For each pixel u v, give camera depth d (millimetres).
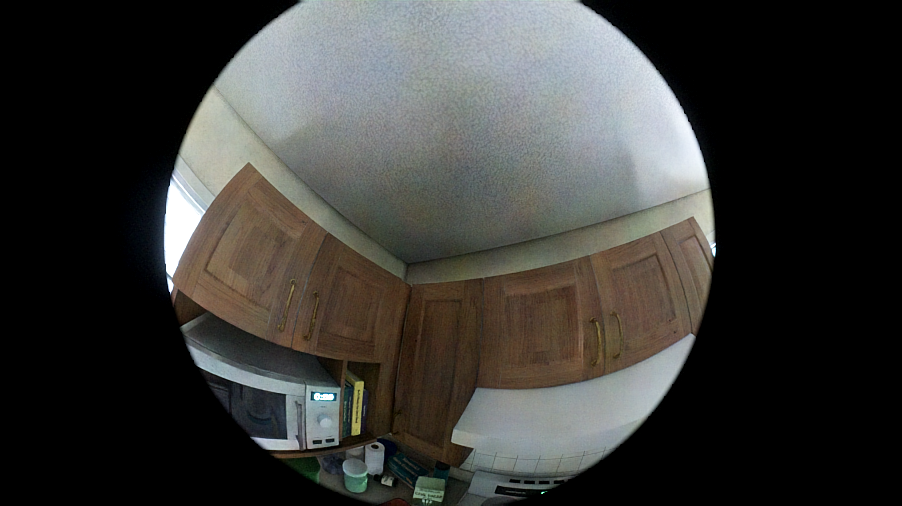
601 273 284
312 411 128
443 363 404
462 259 1002
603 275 277
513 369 294
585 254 573
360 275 460
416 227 845
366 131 414
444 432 226
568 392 156
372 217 810
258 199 193
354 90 279
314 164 511
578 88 172
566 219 632
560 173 446
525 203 610
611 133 223
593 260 319
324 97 272
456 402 294
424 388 366
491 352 359
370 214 790
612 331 181
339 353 301
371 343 411
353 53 168
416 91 304
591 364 171
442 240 920
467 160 495
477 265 922
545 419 116
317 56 134
